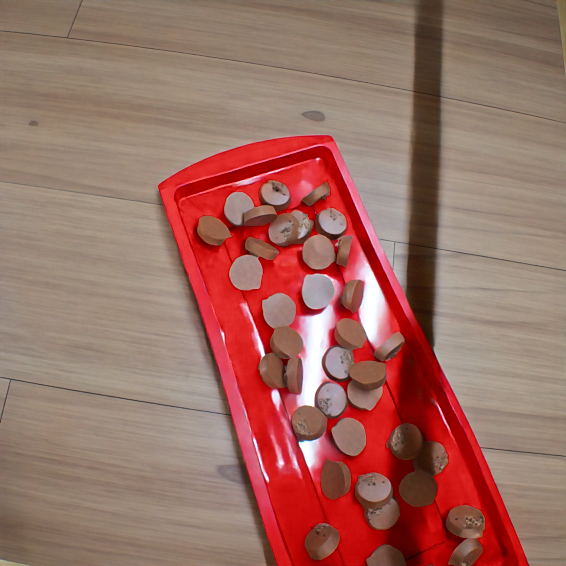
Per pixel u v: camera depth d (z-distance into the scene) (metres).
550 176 0.543
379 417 0.449
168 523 0.410
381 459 0.438
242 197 0.478
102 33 0.550
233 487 0.423
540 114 0.567
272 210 0.456
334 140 0.500
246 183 0.501
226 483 0.423
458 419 0.428
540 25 0.611
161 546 0.404
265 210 0.452
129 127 0.516
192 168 0.484
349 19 0.584
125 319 0.457
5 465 0.411
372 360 0.464
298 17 0.578
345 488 0.403
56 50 0.538
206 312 0.438
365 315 0.474
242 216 0.476
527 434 0.456
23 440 0.419
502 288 0.497
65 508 0.406
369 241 0.473
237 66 0.550
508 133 0.554
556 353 0.482
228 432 0.436
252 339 0.458
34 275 0.462
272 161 0.492
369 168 0.525
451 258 0.502
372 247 0.471
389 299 0.472
